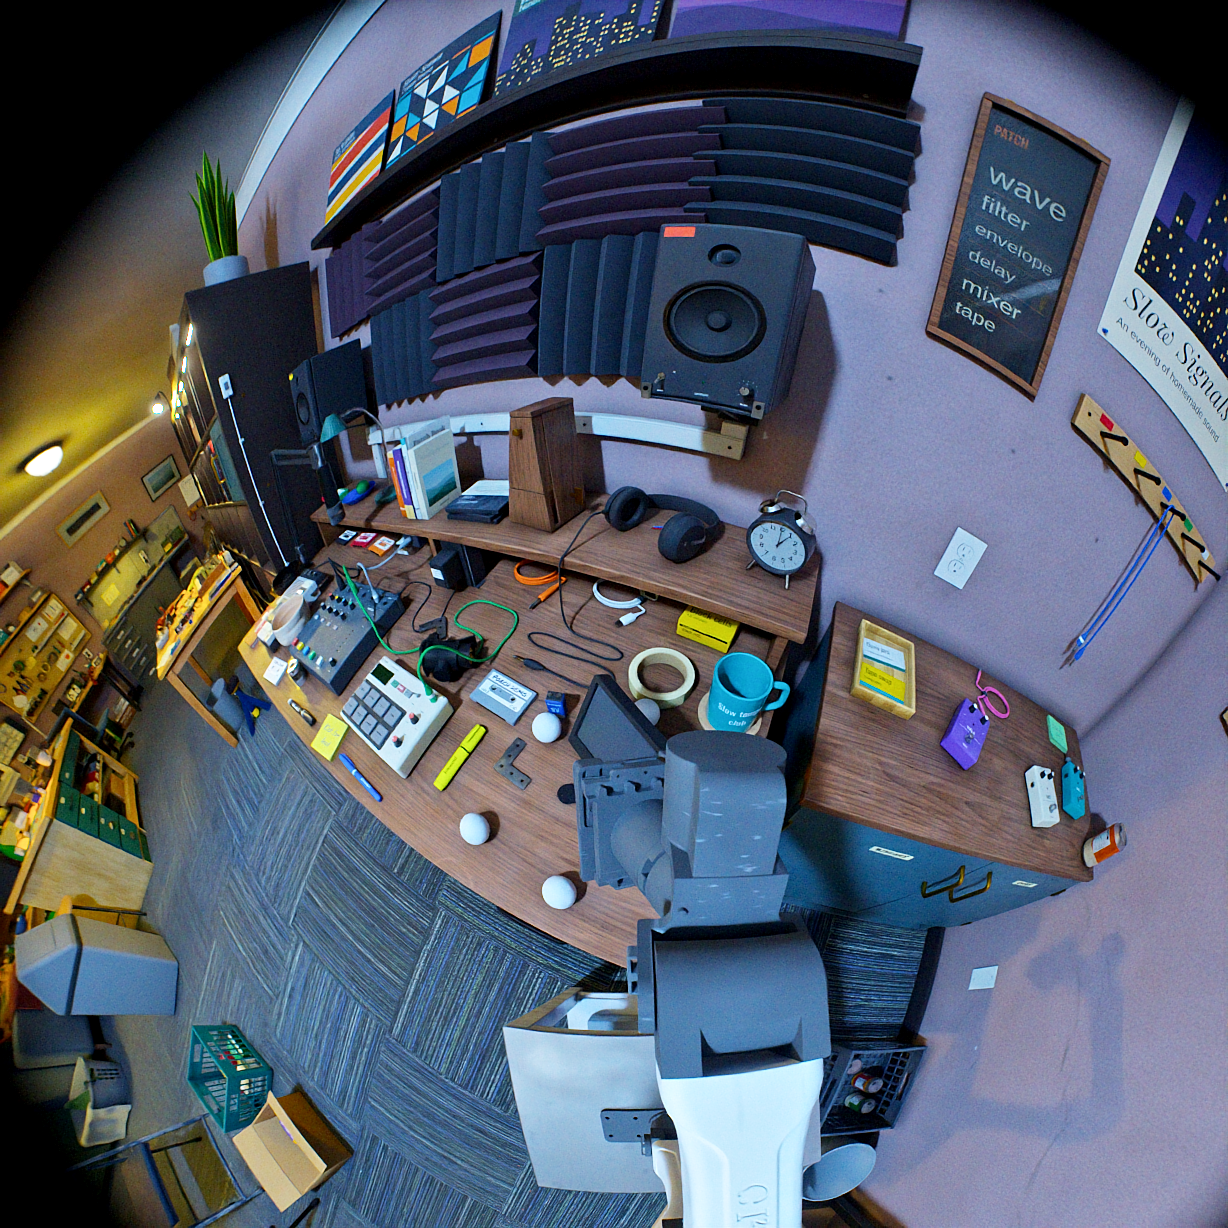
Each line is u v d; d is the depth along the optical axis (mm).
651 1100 326
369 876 951
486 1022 775
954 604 637
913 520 555
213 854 633
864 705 594
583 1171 212
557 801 517
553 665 644
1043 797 484
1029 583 511
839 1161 435
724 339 282
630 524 633
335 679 523
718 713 571
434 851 443
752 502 657
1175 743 283
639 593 763
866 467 521
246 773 956
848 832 544
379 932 846
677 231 162
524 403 591
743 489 642
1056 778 554
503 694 591
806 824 565
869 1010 905
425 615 681
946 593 629
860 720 577
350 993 654
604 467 686
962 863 517
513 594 732
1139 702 436
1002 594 563
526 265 291
